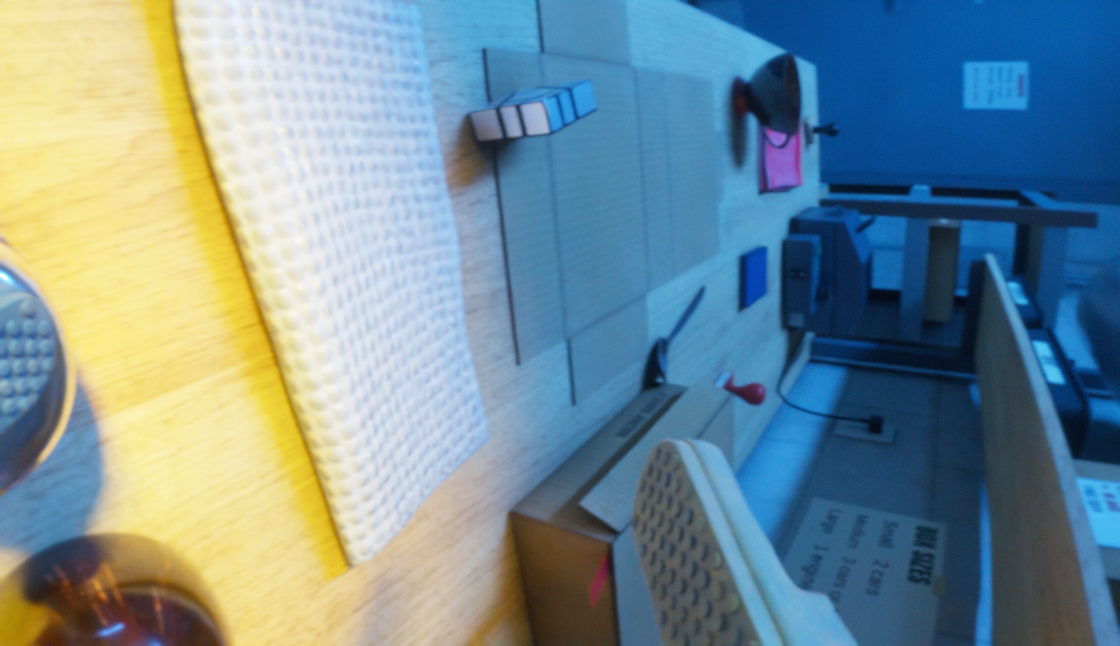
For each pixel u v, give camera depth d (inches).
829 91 103.40
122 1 7.36
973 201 91.52
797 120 30.98
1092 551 12.15
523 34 15.46
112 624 6.72
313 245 9.89
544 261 17.29
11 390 3.44
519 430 17.38
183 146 8.66
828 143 106.84
